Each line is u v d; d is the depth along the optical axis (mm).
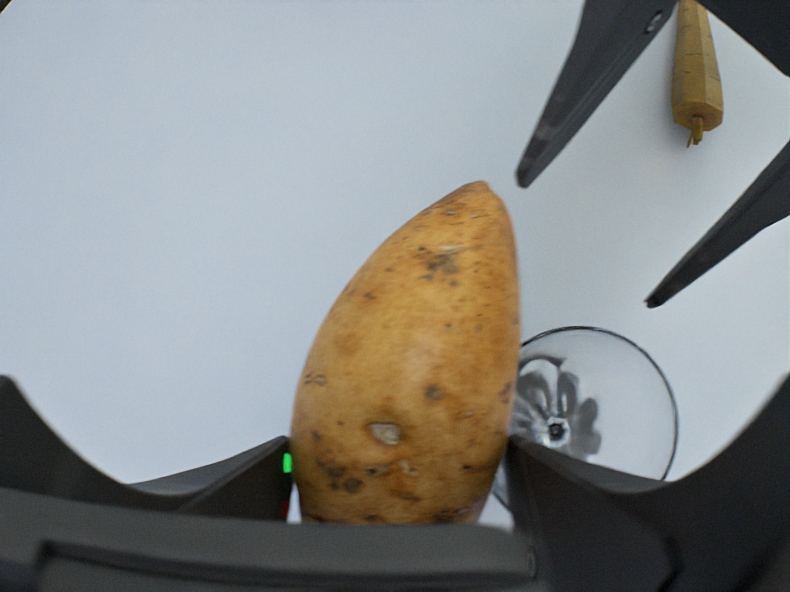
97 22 386
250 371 310
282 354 311
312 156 337
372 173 331
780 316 289
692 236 305
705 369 287
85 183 350
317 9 364
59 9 397
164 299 325
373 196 327
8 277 340
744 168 311
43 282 336
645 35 138
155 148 350
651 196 313
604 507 80
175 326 320
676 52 318
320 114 343
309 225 327
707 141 318
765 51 138
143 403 311
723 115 321
